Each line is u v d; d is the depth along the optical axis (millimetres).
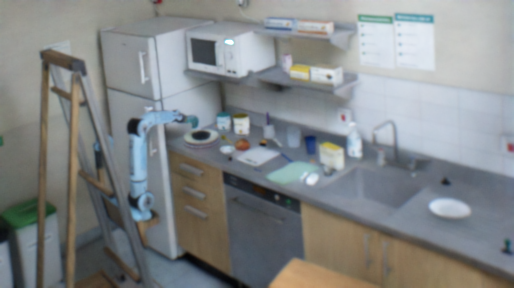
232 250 3460
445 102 2855
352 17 3199
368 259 2664
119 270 3467
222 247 3505
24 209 3710
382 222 2563
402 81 3019
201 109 4005
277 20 3387
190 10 4286
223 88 4141
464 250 2299
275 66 3691
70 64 2779
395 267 2555
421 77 2937
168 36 3780
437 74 2868
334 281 2364
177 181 3762
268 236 3192
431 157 2961
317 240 2891
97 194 3352
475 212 2565
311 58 3471
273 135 3665
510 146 2615
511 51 2580
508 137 2624
